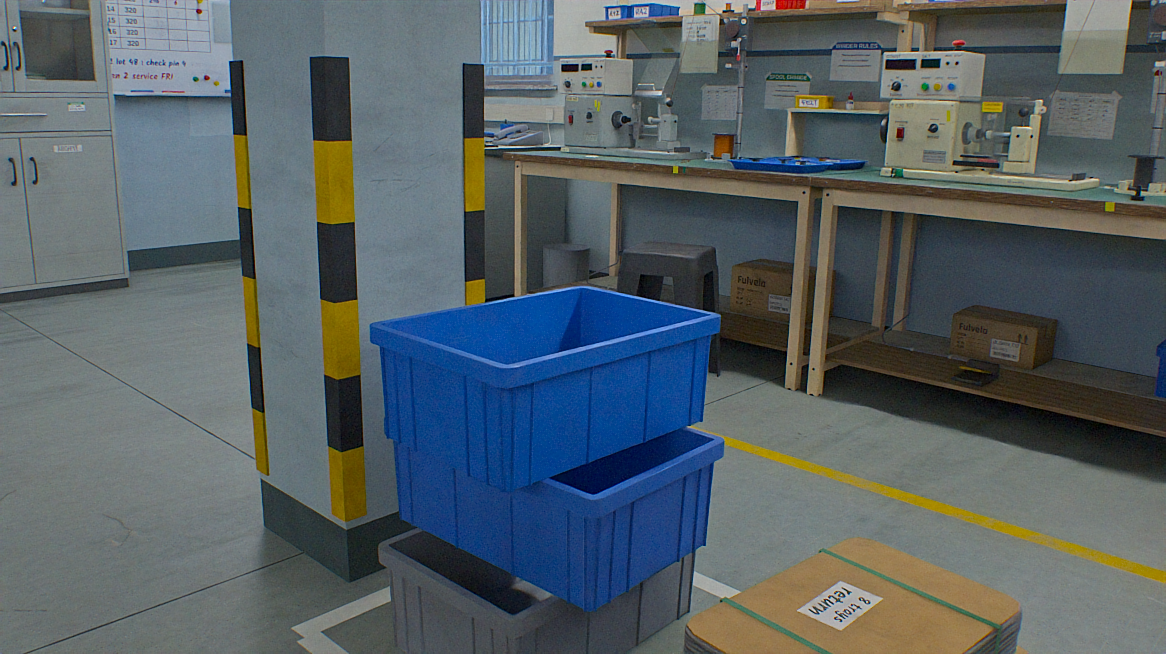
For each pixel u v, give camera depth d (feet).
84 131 14.470
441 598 4.893
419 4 5.708
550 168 12.644
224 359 11.272
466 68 6.040
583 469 5.957
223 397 9.844
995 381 9.558
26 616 5.591
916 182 9.217
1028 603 5.993
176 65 16.694
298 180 5.738
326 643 5.412
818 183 9.659
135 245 16.798
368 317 5.855
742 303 12.415
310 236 5.742
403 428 5.004
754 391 10.429
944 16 10.833
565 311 6.025
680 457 4.941
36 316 13.258
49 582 5.999
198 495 7.403
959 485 7.899
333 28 5.311
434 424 4.779
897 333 11.539
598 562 4.556
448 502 5.240
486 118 16.685
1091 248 10.123
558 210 15.376
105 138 14.717
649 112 14.161
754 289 12.248
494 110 16.501
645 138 14.299
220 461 8.109
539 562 4.801
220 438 8.657
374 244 5.790
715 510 7.341
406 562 5.084
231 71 6.090
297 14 5.448
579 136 12.927
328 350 5.772
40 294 14.449
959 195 8.646
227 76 17.433
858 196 9.559
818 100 11.681
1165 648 5.476
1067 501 7.593
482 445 4.512
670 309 5.598
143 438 8.606
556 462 4.653
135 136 16.446
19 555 6.339
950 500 7.591
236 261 18.022
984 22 10.526
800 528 7.048
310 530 6.385
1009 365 10.140
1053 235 10.383
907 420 9.543
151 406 9.503
